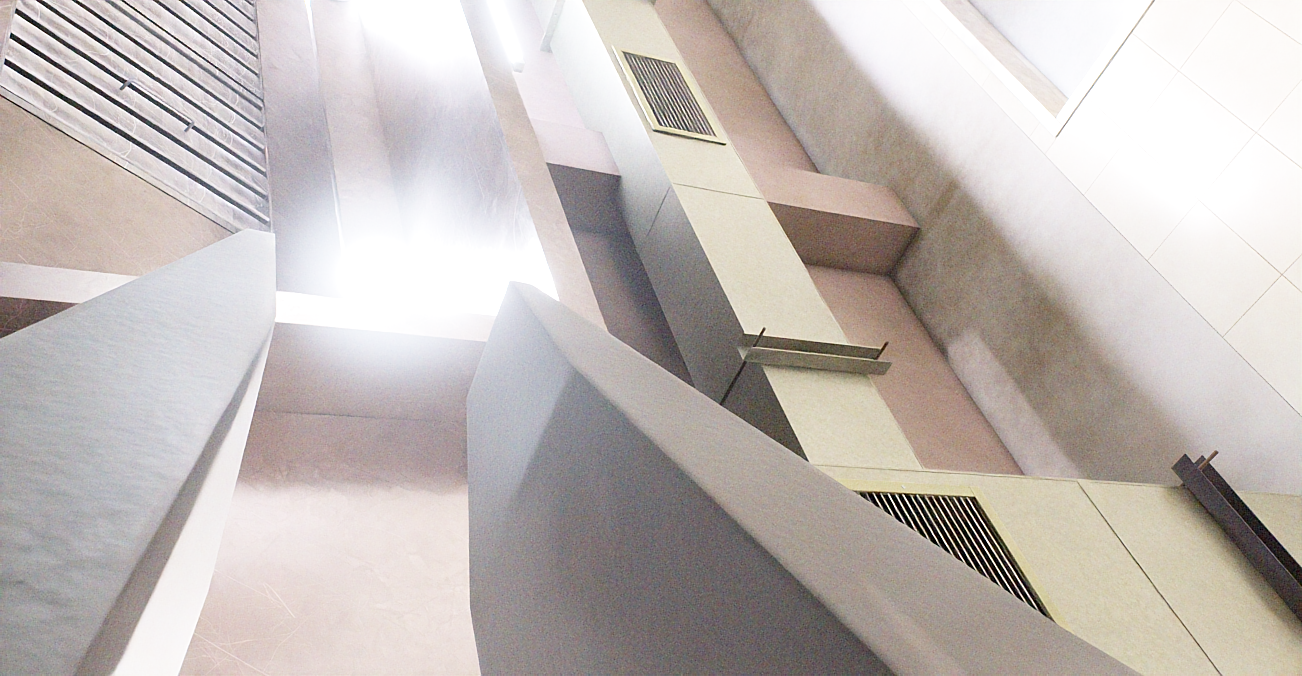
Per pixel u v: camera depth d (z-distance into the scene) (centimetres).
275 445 145.7
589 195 333.3
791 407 242.4
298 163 219.0
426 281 223.0
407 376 152.3
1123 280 306.0
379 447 151.9
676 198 296.7
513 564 5.9
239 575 129.6
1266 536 214.5
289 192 208.3
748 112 458.9
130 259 159.1
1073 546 195.3
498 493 6.3
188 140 192.8
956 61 375.4
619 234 346.8
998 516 193.8
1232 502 220.8
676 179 303.1
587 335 6.1
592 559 5.1
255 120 217.9
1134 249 304.1
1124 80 313.5
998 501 197.2
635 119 326.5
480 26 227.3
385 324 147.0
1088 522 202.5
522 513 5.8
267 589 129.5
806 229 367.6
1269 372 268.0
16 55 169.8
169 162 185.1
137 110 186.4
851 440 241.4
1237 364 275.0
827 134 437.9
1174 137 297.3
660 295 300.0
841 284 377.0
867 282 384.9
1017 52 670.3
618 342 6.1
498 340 6.9
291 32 259.1
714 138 330.6
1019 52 671.8
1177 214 293.8
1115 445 303.0
